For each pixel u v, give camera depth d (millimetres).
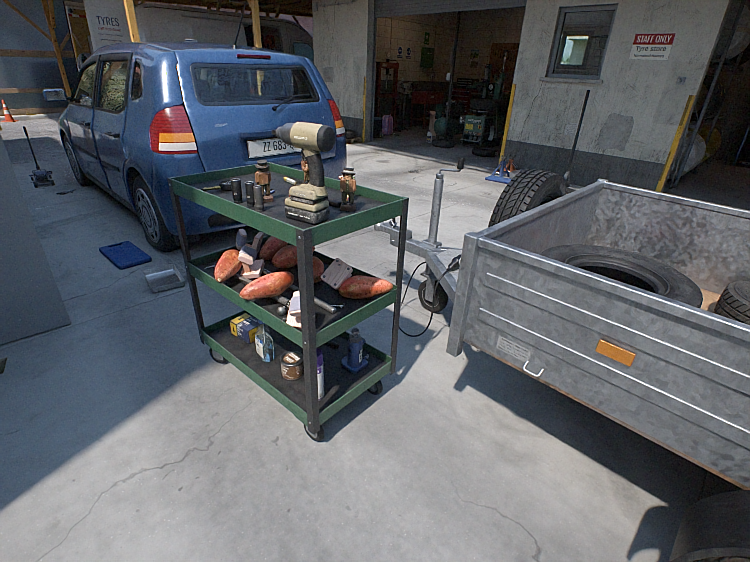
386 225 2302
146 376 1784
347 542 1181
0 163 1683
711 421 916
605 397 1095
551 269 1076
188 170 2526
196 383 1757
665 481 1393
